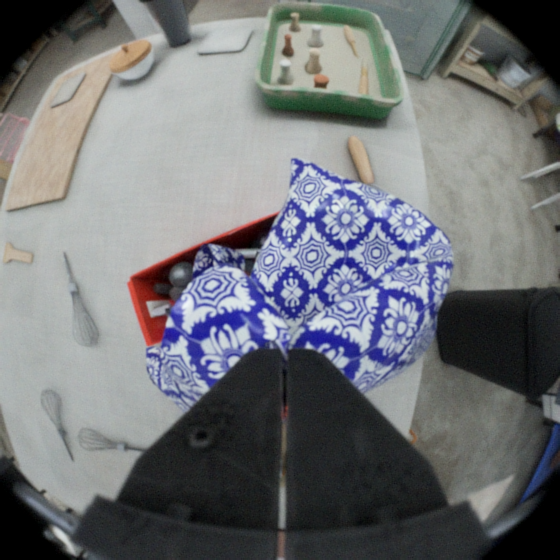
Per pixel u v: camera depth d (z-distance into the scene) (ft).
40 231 1.191
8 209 1.191
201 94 1.169
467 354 2.905
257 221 0.821
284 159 1.124
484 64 3.173
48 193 1.159
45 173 1.172
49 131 1.199
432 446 3.641
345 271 0.665
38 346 1.156
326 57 1.134
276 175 1.122
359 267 0.666
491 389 3.622
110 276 1.142
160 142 1.164
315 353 0.299
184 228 1.131
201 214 1.130
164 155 1.158
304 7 1.015
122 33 4.563
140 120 1.182
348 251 0.650
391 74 0.966
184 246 1.127
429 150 3.902
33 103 4.664
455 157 3.870
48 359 1.147
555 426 2.876
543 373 1.613
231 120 1.149
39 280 1.174
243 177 1.129
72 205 1.180
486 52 3.070
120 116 1.195
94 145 1.195
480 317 2.543
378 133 1.109
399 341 0.422
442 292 0.485
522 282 3.680
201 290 0.389
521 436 3.460
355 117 1.119
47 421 1.133
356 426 0.180
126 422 1.104
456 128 3.893
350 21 1.084
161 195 1.146
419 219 0.605
